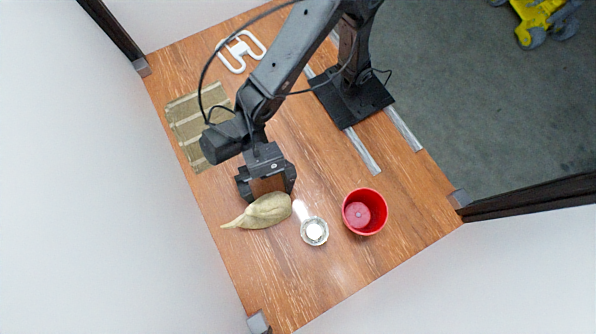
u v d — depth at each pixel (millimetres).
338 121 752
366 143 759
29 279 193
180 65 849
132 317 272
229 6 865
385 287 553
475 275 380
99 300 243
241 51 835
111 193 350
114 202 346
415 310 381
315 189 720
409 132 746
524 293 280
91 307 231
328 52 857
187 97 810
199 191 723
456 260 475
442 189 715
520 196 491
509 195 523
